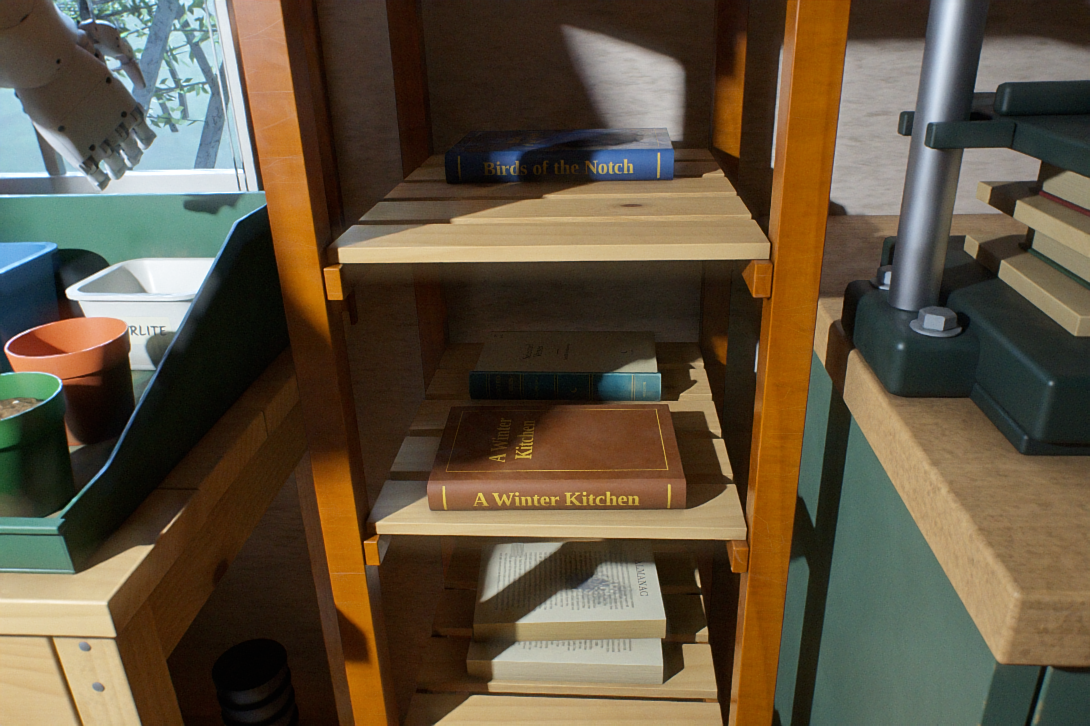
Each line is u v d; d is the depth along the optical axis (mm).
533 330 994
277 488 822
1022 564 350
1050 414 408
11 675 554
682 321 976
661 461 656
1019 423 432
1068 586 337
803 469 738
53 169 1039
